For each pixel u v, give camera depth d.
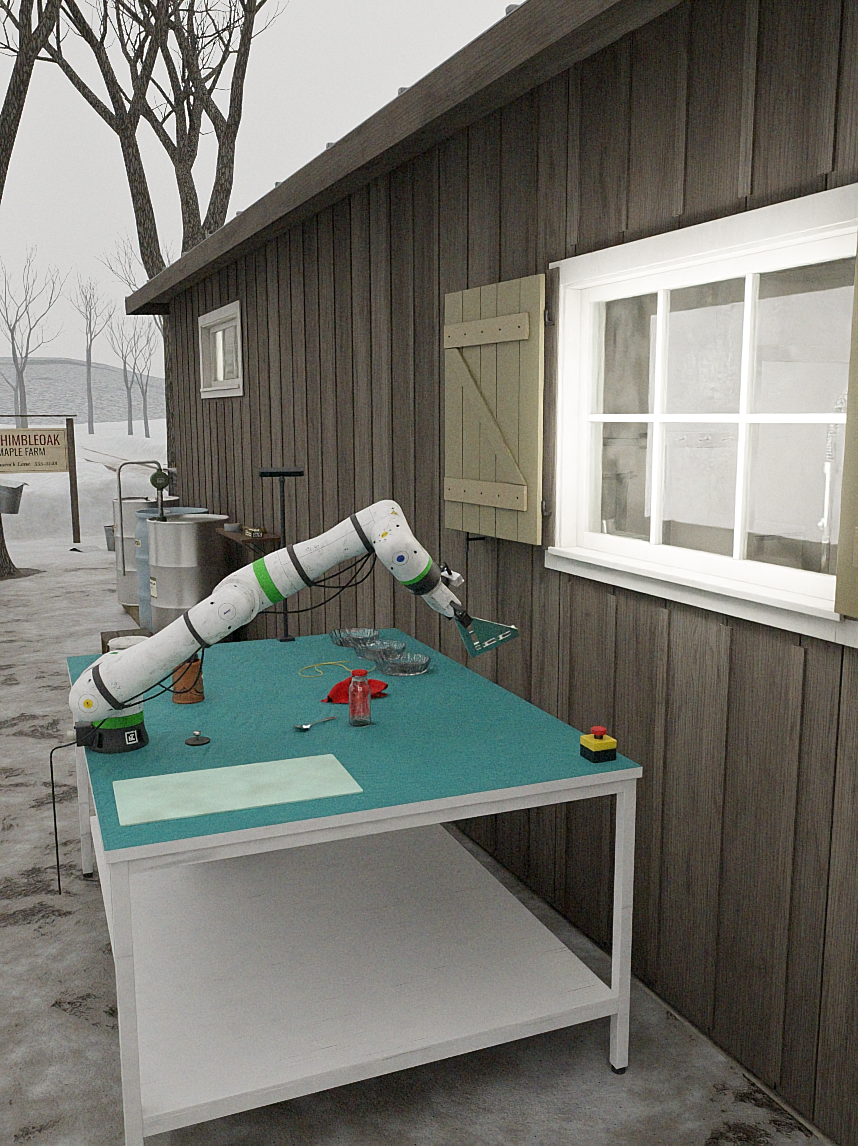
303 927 2.978
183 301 8.617
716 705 2.657
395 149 4.010
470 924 2.992
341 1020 2.520
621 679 3.059
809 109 2.242
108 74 12.457
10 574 11.049
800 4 2.245
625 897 2.579
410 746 2.687
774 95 2.333
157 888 3.227
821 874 2.368
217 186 13.182
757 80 2.378
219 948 2.862
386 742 2.720
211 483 8.073
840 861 2.311
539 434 3.271
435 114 3.177
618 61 2.861
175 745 2.702
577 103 3.048
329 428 5.367
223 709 3.032
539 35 2.593
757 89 2.381
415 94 3.290
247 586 2.545
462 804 2.346
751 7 2.371
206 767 2.532
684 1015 2.922
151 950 2.853
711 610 2.660
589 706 3.232
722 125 2.496
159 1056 2.381
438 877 3.296
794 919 2.459
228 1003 2.594
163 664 2.455
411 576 2.543
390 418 4.566
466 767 2.525
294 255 5.713
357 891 3.202
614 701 3.097
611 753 2.565
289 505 6.146
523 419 3.337
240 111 13.134
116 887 2.077
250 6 12.779
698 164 2.586
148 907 3.103
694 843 2.792
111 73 12.473
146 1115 2.180
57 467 13.632
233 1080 2.294
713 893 2.722
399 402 4.477
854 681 2.238
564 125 3.133
